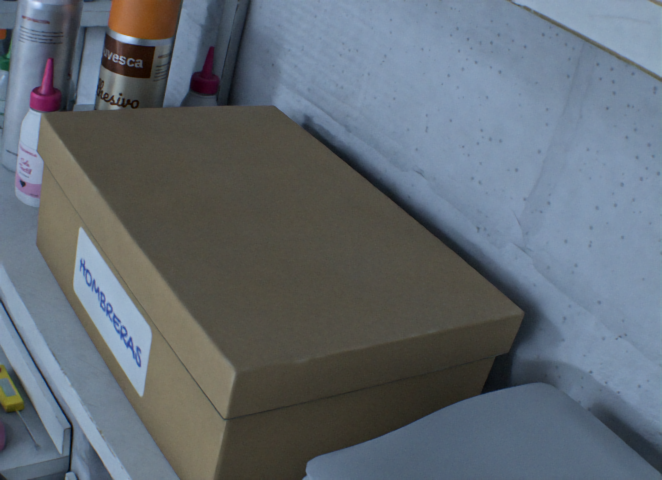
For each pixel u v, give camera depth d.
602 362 0.542
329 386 0.464
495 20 0.578
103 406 0.535
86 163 0.565
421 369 0.503
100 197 0.534
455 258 0.572
